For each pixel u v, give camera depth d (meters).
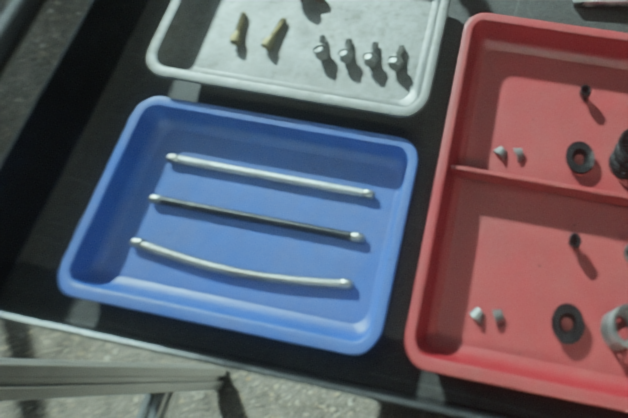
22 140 0.385
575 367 0.354
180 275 0.382
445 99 0.445
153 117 0.426
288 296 0.375
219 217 0.400
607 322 0.343
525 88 0.445
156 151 0.424
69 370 0.663
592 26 0.475
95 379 0.717
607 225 0.394
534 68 0.453
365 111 0.404
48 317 0.372
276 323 0.357
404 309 0.374
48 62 1.381
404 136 0.431
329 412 1.032
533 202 0.403
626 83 0.446
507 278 0.379
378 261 0.385
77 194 0.412
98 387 0.715
